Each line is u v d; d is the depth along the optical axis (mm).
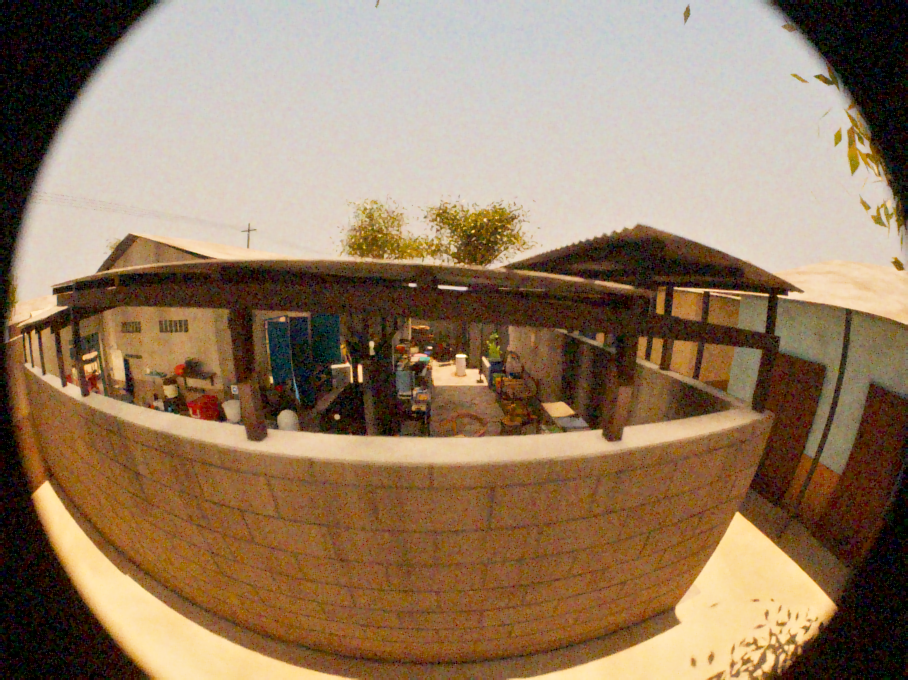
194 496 975
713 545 1383
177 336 3258
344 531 1052
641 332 1082
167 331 3286
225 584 1107
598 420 3288
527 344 6310
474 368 9764
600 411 3254
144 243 2896
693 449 1136
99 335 2903
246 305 934
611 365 3069
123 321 3056
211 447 937
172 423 993
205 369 3398
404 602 1170
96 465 883
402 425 4078
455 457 1060
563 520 1132
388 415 4228
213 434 998
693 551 1348
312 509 1019
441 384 8049
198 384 3424
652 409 2331
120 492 936
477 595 1193
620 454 1085
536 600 1248
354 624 1206
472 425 5639
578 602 1298
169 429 935
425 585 1148
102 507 946
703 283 1760
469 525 1087
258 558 1064
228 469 963
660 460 1121
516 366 7192
